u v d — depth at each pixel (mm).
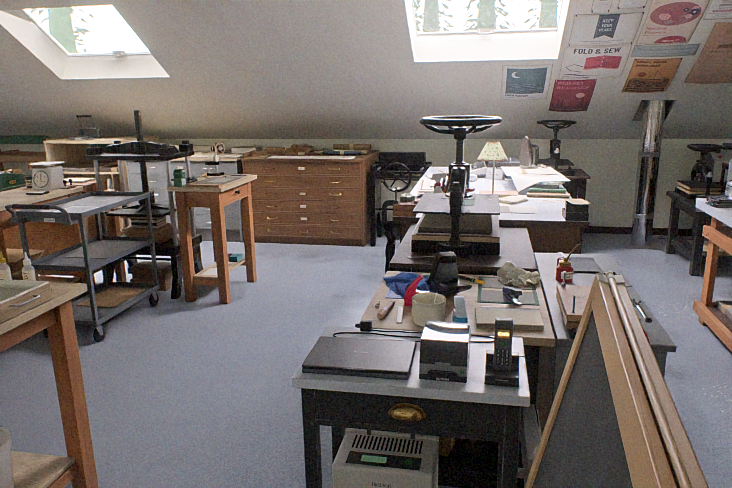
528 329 1949
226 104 6226
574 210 3235
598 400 911
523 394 1537
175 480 2424
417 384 1598
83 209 3780
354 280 4941
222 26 5034
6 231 4639
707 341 3662
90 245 4232
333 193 5907
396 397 1623
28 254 3680
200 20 4987
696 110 5540
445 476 2143
